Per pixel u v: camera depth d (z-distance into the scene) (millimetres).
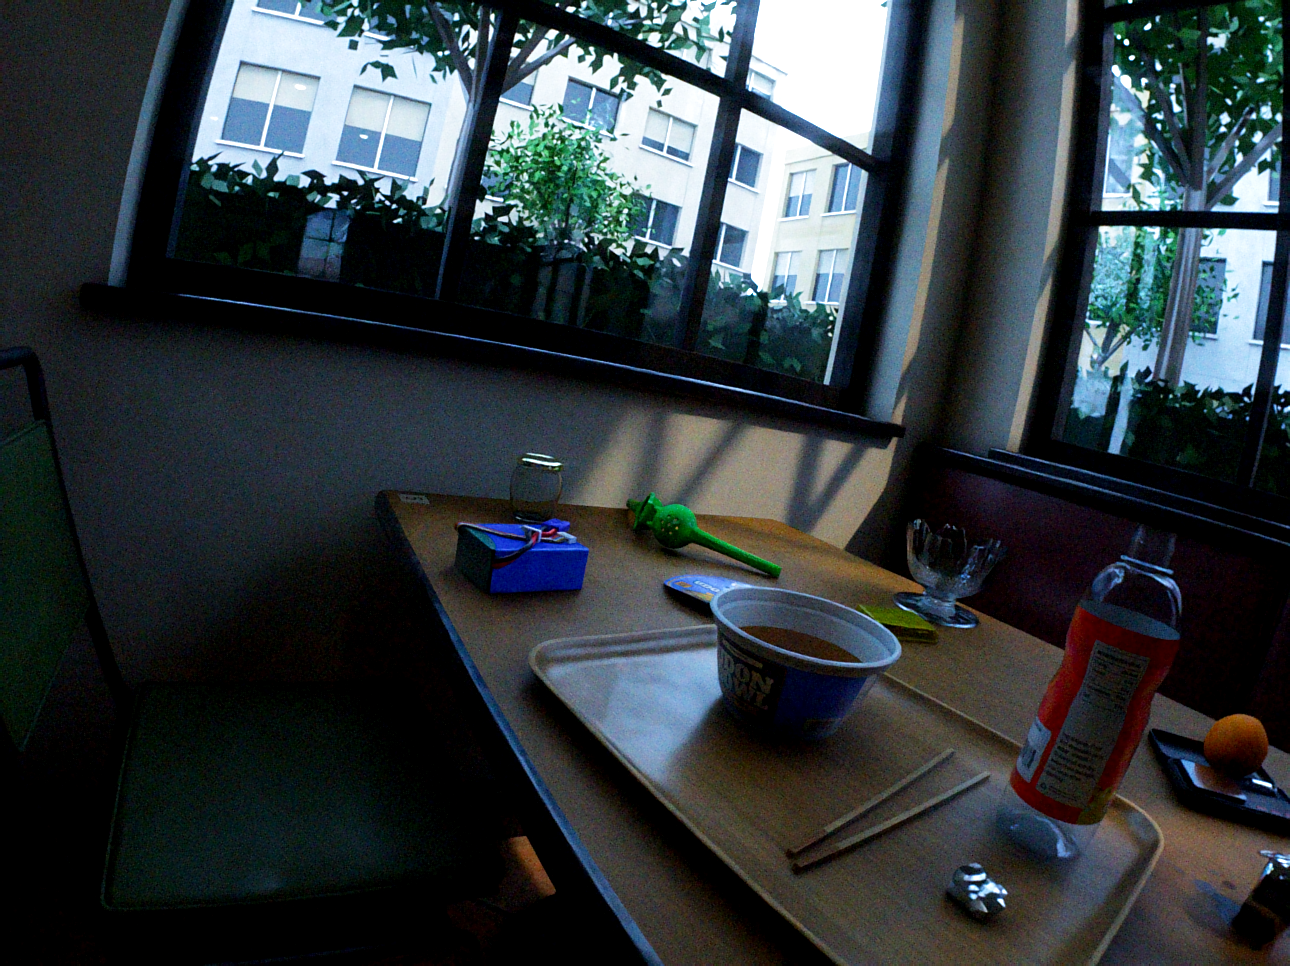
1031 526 1225
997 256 1397
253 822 530
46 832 361
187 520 828
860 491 1442
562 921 980
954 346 1494
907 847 318
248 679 917
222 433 828
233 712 687
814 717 412
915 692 507
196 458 817
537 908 999
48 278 665
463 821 619
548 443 1065
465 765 1136
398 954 483
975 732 454
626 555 821
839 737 439
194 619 859
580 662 491
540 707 422
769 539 1066
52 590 498
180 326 768
